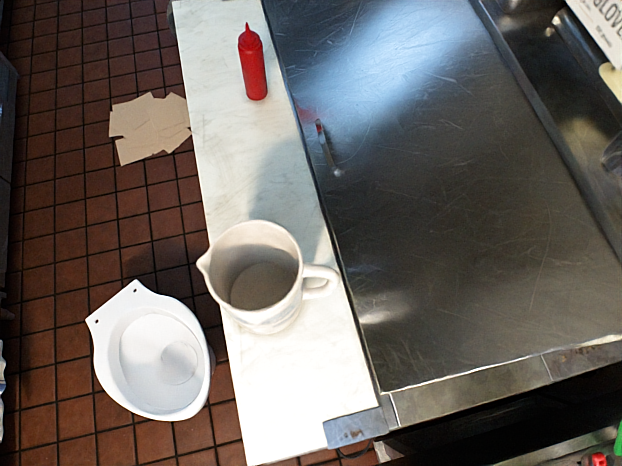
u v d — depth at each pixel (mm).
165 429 1522
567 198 650
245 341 761
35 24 2381
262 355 751
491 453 795
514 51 724
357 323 787
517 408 1345
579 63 708
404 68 849
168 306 1308
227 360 1624
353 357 749
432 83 811
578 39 699
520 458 725
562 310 616
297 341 761
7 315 1636
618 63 521
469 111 762
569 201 648
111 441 1504
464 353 664
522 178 689
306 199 879
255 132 948
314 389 728
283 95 992
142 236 1835
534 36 740
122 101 2141
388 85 856
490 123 738
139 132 2036
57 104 2137
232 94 994
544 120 682
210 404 1559
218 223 857
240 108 976
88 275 1764
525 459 724
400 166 798
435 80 809
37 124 2085
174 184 1940
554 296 625
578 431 771
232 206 873
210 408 1553
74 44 2311
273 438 696
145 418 1537
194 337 1426
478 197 716
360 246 795
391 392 737
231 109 975
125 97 2152
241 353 753
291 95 988
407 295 730
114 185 1940
